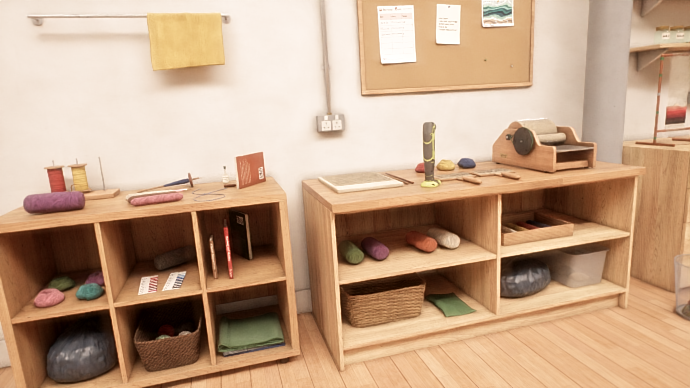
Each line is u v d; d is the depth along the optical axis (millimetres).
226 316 2372
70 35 1989
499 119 2674
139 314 2181
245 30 2187
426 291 2455
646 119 2985
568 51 2718
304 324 2407
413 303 2134
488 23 2519
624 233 2277
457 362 1976
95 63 2036
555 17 2650
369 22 2336
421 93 2504
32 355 1802
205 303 1859
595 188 2466
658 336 2088
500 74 2606
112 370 1925
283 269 2000
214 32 2070
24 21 1932
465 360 1988
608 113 2507
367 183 2079
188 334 1883
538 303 2237
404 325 2096
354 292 2348
